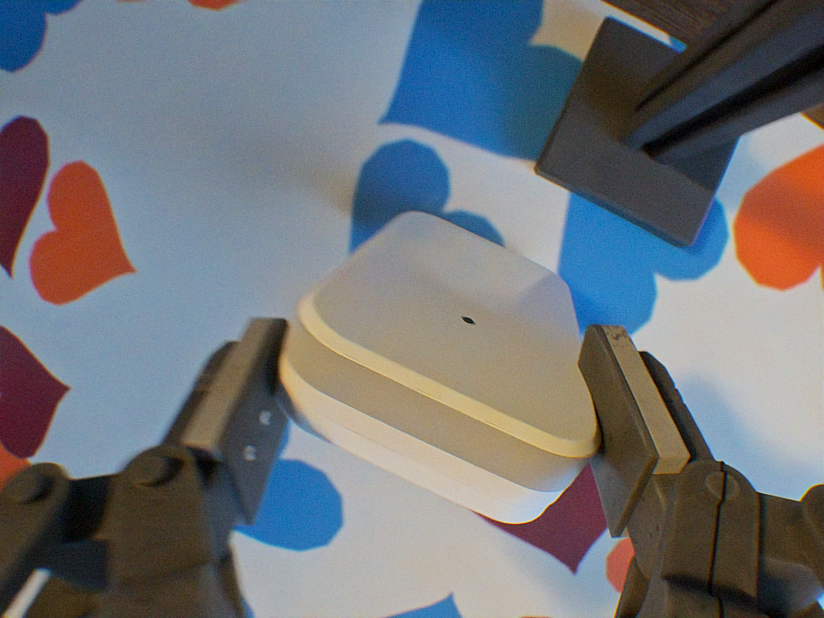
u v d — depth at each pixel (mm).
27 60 183
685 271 163
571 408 87
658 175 150
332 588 194
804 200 155
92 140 183
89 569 62
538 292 137
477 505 85
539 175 163
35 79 184
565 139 152
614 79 148
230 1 170
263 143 175
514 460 78
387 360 79
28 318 197
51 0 179
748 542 52
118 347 193
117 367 194
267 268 181
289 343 85
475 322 104
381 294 98
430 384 78
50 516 56
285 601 198
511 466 79
